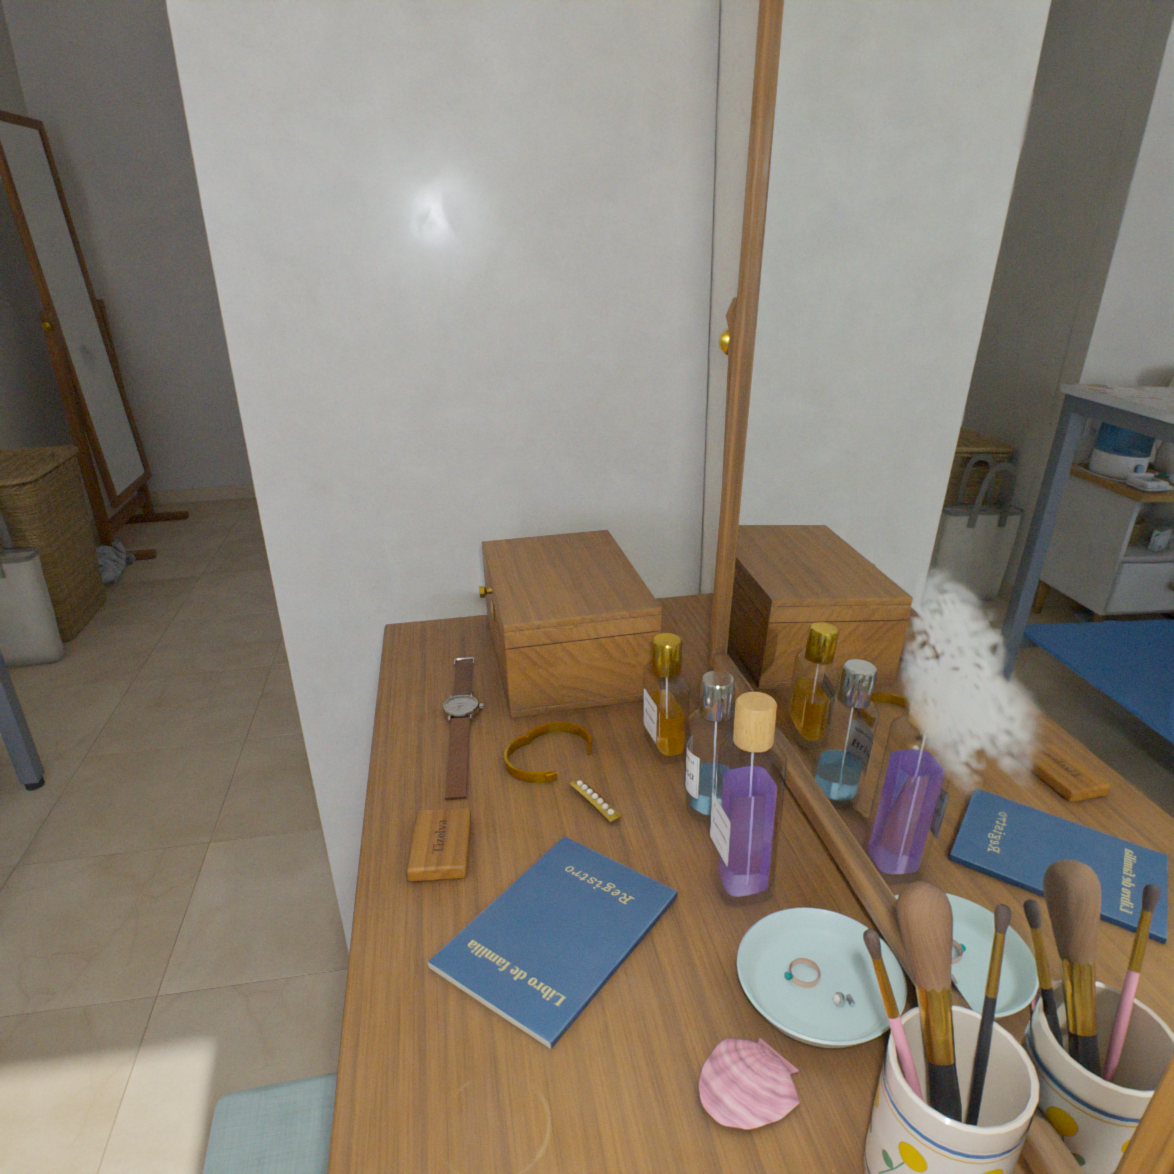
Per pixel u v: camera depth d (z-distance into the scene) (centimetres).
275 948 149.4
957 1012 39.7
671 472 117.0
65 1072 126.6
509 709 81.7
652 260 104.7
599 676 81.8
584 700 82.6
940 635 43.8
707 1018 50.2
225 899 160.6
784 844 64.3
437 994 52.2
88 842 176.0
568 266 103.2
